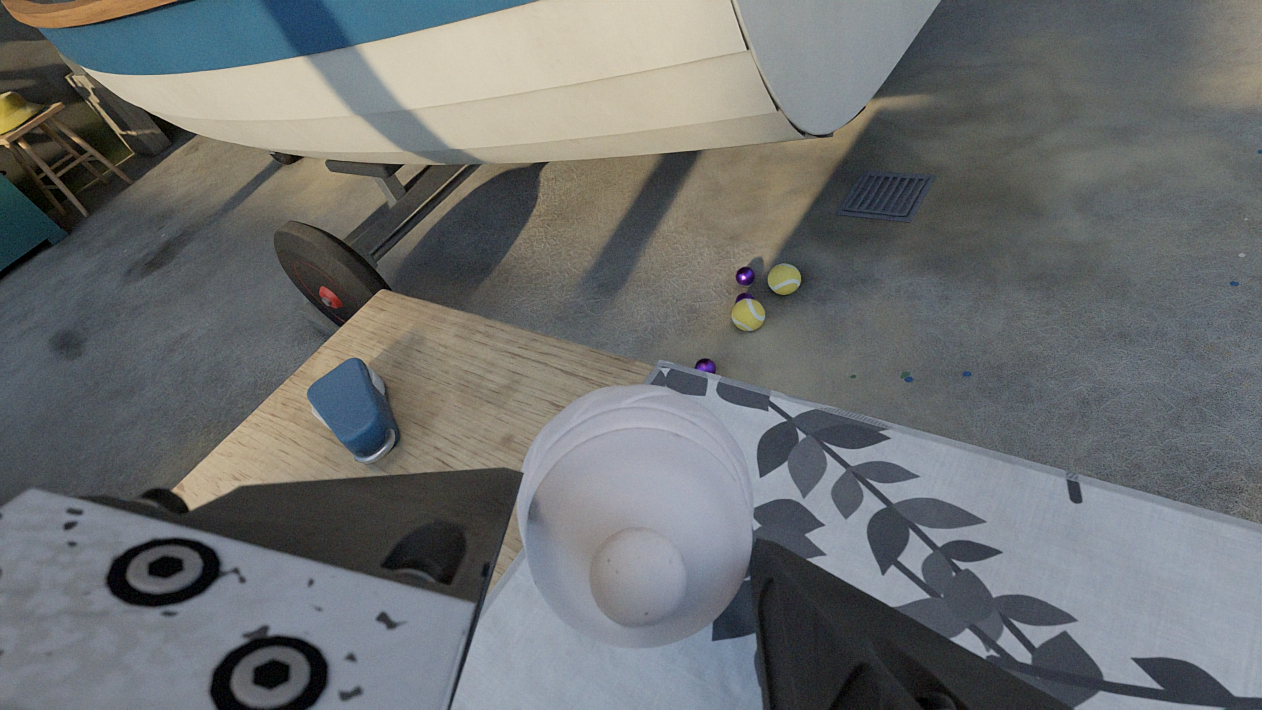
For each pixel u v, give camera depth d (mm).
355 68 1025
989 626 228
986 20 1958
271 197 2856
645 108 903
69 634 52
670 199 1866
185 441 1845
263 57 1092
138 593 57
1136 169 1386
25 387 2401
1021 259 1327
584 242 1862
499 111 1002
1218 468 958
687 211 1802
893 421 1179
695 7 741
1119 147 1443
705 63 806
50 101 3754
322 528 77
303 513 80
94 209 3581
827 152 1775
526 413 369
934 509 260
